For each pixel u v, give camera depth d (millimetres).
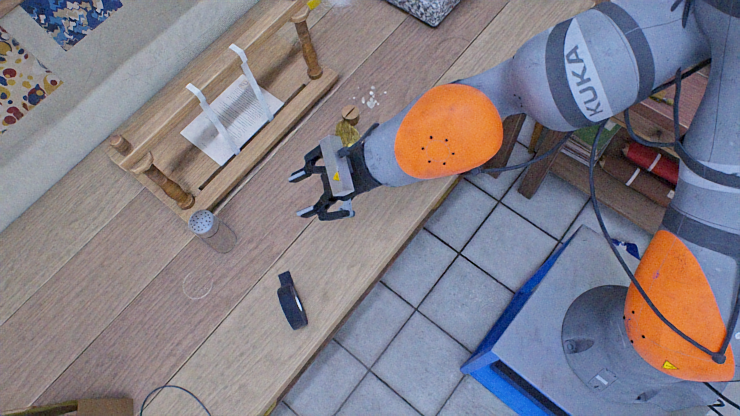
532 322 1028
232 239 973
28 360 929
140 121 1072
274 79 1092
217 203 1030
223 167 1030
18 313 965
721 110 526
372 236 981
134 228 1020
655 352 637
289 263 970
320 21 1201
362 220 995
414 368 1743
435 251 1902
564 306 1036
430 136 647
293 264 969
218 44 1194
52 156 1033
